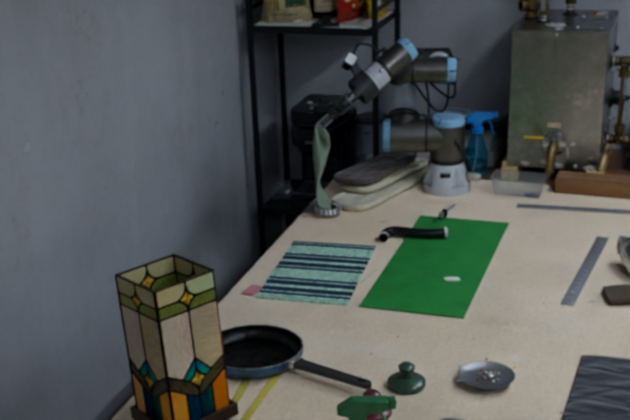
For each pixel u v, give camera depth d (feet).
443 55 9.830
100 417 8.843
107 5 8.265
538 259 8.407
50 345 7.996
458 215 9.319
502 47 10.865
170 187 9.632
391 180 9.876
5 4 7.036
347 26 10.284
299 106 11.039
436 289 7.969
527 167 10.447
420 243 8.767
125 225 8.907
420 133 9.600
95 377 8.693
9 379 7.531
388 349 7.190
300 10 10.505
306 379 6.874
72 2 7.794
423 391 6.678
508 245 8.682
